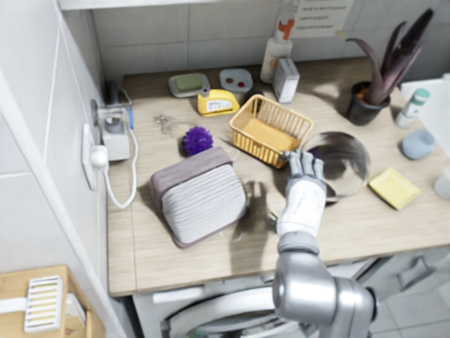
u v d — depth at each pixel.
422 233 0.813
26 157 0.346
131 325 1.155
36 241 0.474
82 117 0.636
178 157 0.925
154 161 0.915
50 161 0.399
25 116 0.330
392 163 0.933
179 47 1.074
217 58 1.126
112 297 0.782
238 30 1.060
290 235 0.575
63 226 0.455
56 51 0.488
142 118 1.005
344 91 1.098
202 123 1.000
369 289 0.553
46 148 0.388
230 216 0.788
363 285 1.055
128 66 1.098
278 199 0.857
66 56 0.550
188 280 0.734
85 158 0.576
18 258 0.503
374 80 0.883
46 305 0.483
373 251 0.784
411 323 1.546
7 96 0.293
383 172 0.889
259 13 1.028
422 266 0.998
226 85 1.091
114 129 0.796
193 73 1.128
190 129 0.905
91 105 0.744
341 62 1.184
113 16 0.967
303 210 0.596
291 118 1.021
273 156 0.872
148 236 0.790
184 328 1.005
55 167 0.417
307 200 0.602
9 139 0.325
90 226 0.604
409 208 0.852
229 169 0.793
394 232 0.813
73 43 0.623
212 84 1.099
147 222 0.810
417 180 0.903
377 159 0.940
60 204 0.425
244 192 0.866
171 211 0.743
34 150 0.348
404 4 1.080
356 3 1.052
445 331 1.530
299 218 0.590
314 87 1.105
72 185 0.498
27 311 0.474
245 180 0.888
